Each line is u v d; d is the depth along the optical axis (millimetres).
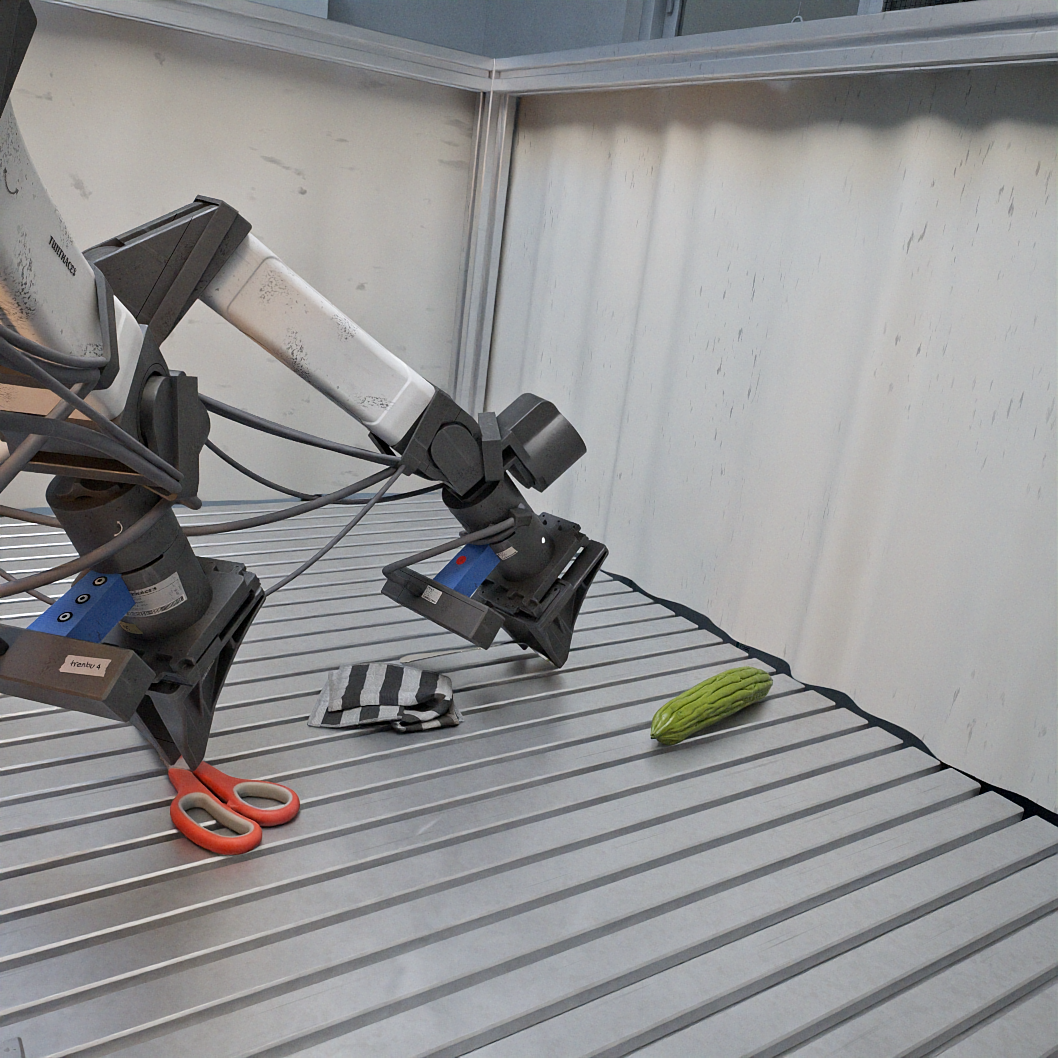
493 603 888
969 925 635
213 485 1295
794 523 990
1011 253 786
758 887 646
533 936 576
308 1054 478
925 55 772
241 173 1192
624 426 1171
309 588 1049
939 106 819
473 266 1342
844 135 902
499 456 775
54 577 501
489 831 678
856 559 926
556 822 690
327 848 631
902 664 893
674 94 1073
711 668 975
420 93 1281
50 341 419
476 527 820
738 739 840
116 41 1073
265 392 1289
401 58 1209
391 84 1259
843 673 955
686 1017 536
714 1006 549
